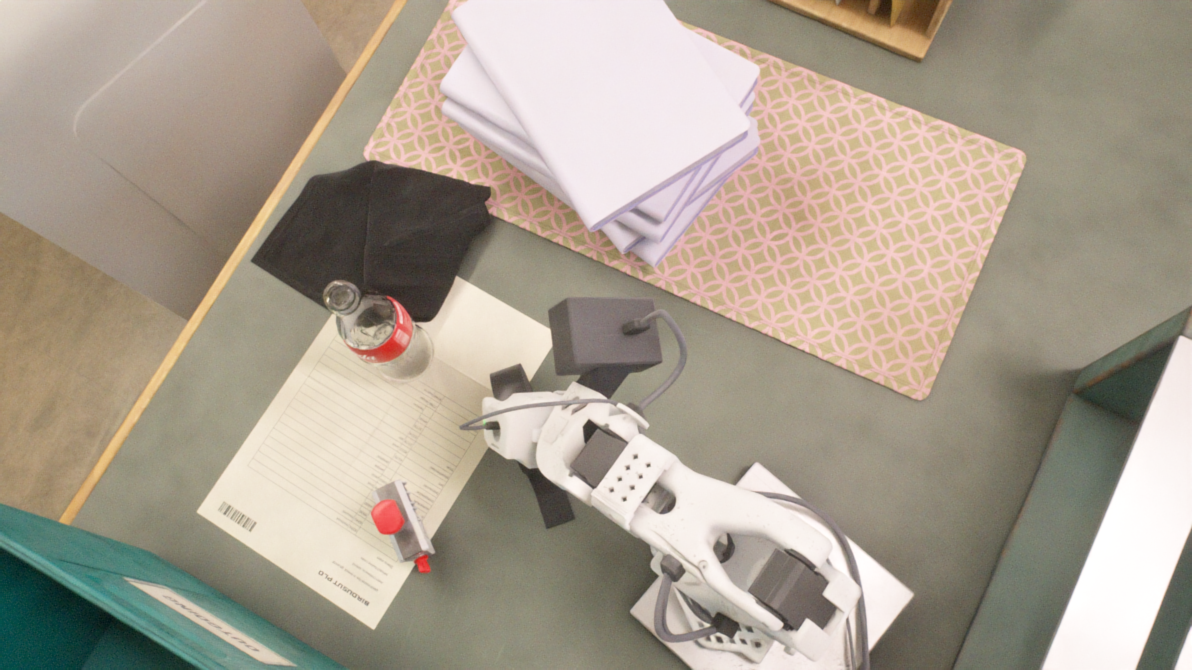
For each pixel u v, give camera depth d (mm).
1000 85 877
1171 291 819
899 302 829
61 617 744
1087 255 831
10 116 919
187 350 866
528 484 814
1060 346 813
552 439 643
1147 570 594
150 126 1052
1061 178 850
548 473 636
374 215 876
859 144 868
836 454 803
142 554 768
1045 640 750
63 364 1729
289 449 836
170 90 1038
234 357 861
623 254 857
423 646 787
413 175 878
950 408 806
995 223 841
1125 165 849
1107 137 857
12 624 699
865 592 760
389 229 869
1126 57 875
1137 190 843
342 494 823
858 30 890
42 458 1687
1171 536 598
